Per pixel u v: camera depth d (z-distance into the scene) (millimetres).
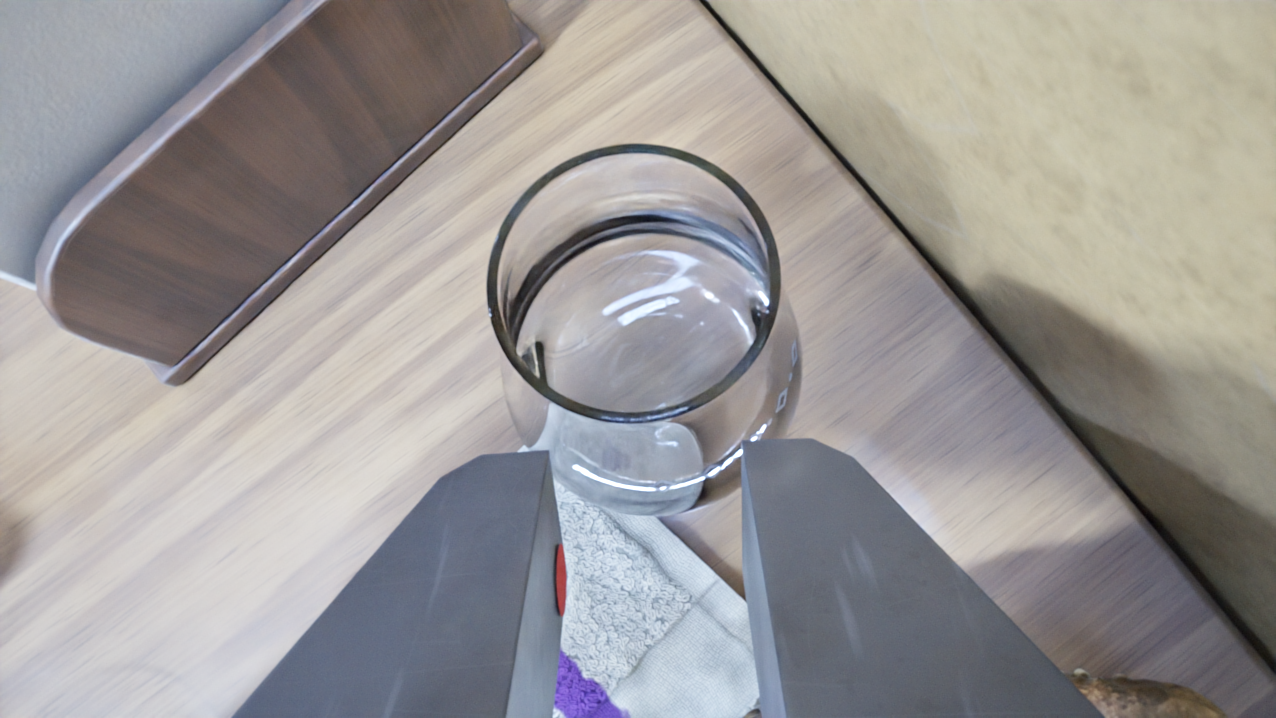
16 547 225
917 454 209
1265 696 190
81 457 229
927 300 216
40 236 173
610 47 240
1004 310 205
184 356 223
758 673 112
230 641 214
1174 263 140
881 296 218
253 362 230
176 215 183
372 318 229
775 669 90
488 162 236
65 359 235
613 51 239
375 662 91
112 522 224
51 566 223
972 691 83
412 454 220
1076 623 197
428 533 109
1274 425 142
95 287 181
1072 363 192
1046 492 204
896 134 197
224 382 229
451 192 235
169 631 216
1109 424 195
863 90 197
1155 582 197
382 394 224
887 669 86
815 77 215
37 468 229
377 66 196
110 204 168
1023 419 208
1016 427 208
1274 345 130
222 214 194
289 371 228
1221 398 151
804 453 118
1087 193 148
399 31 193
